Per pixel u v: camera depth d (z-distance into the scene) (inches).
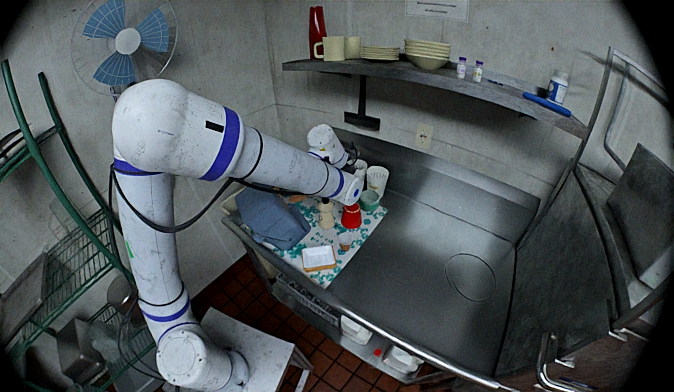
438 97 30.59
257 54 44.39
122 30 15.06
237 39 38.62
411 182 40.95
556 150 21.18
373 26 29.72
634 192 6.87
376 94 37.36
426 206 41.06
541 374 8.06
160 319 16.62
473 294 25.85
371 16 28.73
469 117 28.98
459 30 22.28
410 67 23.72
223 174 12.50
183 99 8.89
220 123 10.89
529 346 13.45
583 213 13.42
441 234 35.31
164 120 8.08
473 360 18.67
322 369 44.98
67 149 19.36
